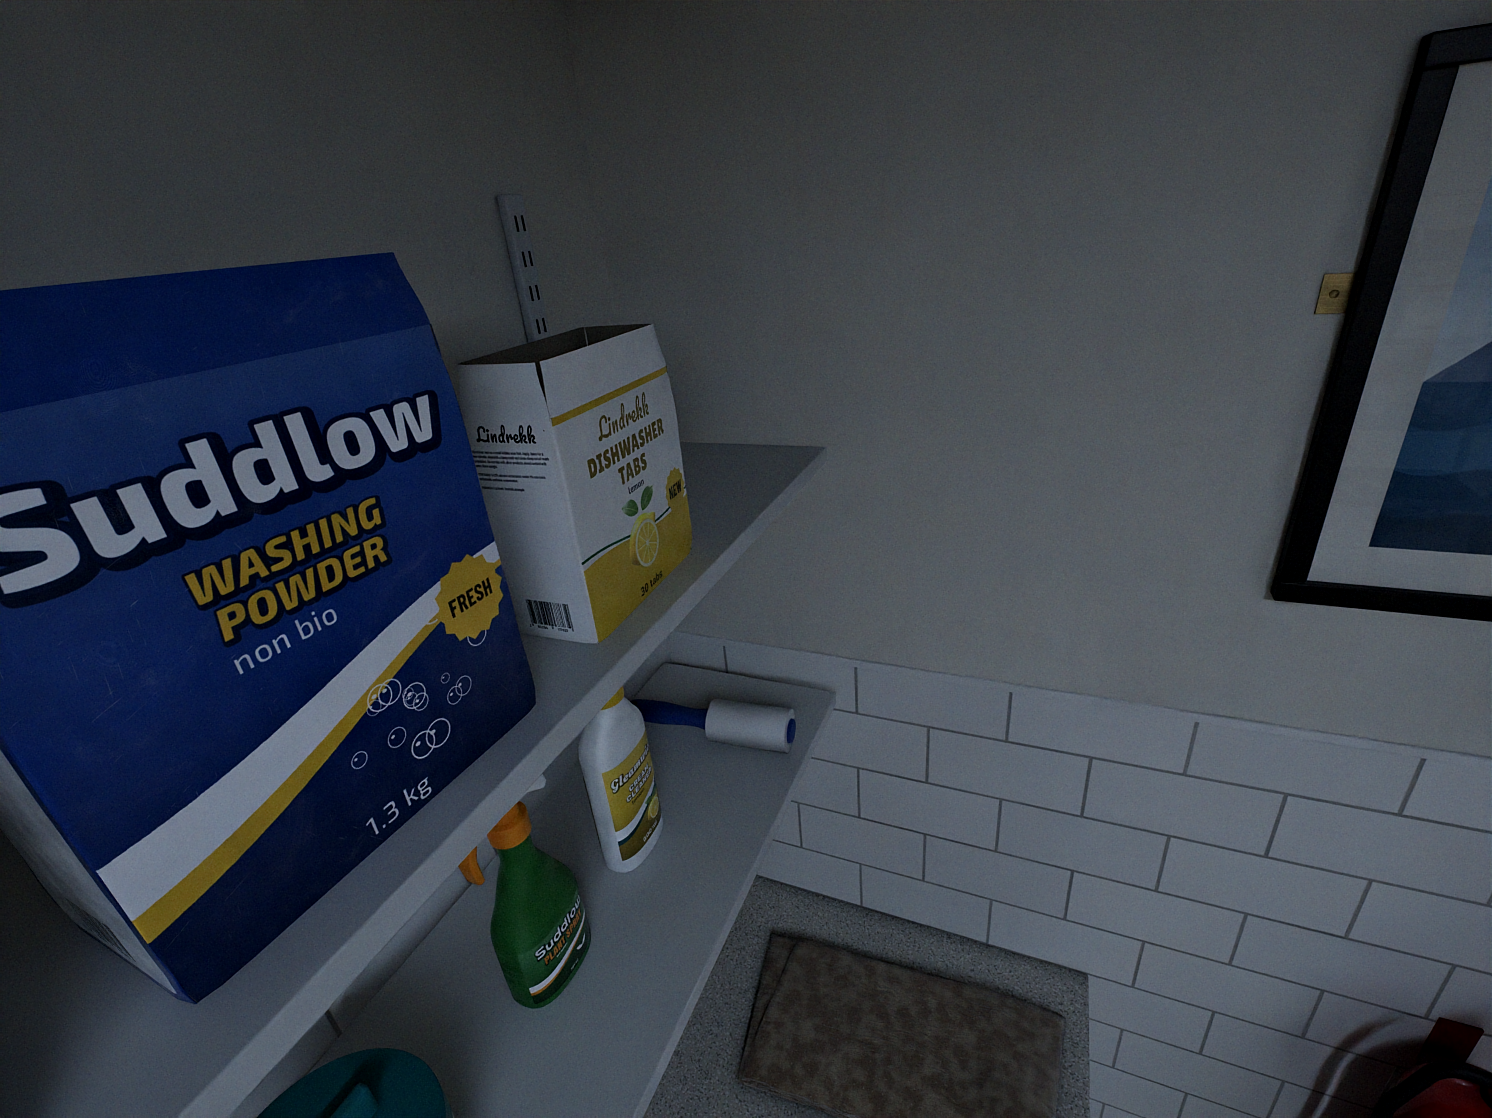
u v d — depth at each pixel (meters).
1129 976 0.995
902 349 0.746
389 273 0.288
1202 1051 1.002
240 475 0.242
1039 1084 0.878
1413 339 0.572
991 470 0.764
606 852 0.691
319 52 0.504
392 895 0.288
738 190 0.741
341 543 0.278
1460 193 0.526
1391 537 0.637
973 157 0.646
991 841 0.988
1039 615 0.815
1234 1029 0.962
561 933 0.580
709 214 0.765
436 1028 0.579
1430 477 0.607
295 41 0.488
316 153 0.509
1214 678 0.767
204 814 0.245
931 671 0.903
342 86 0.522
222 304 0.234
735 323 0.807
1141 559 0.742
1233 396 0.646
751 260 0.768
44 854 0.239
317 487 0.267
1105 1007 1.040
